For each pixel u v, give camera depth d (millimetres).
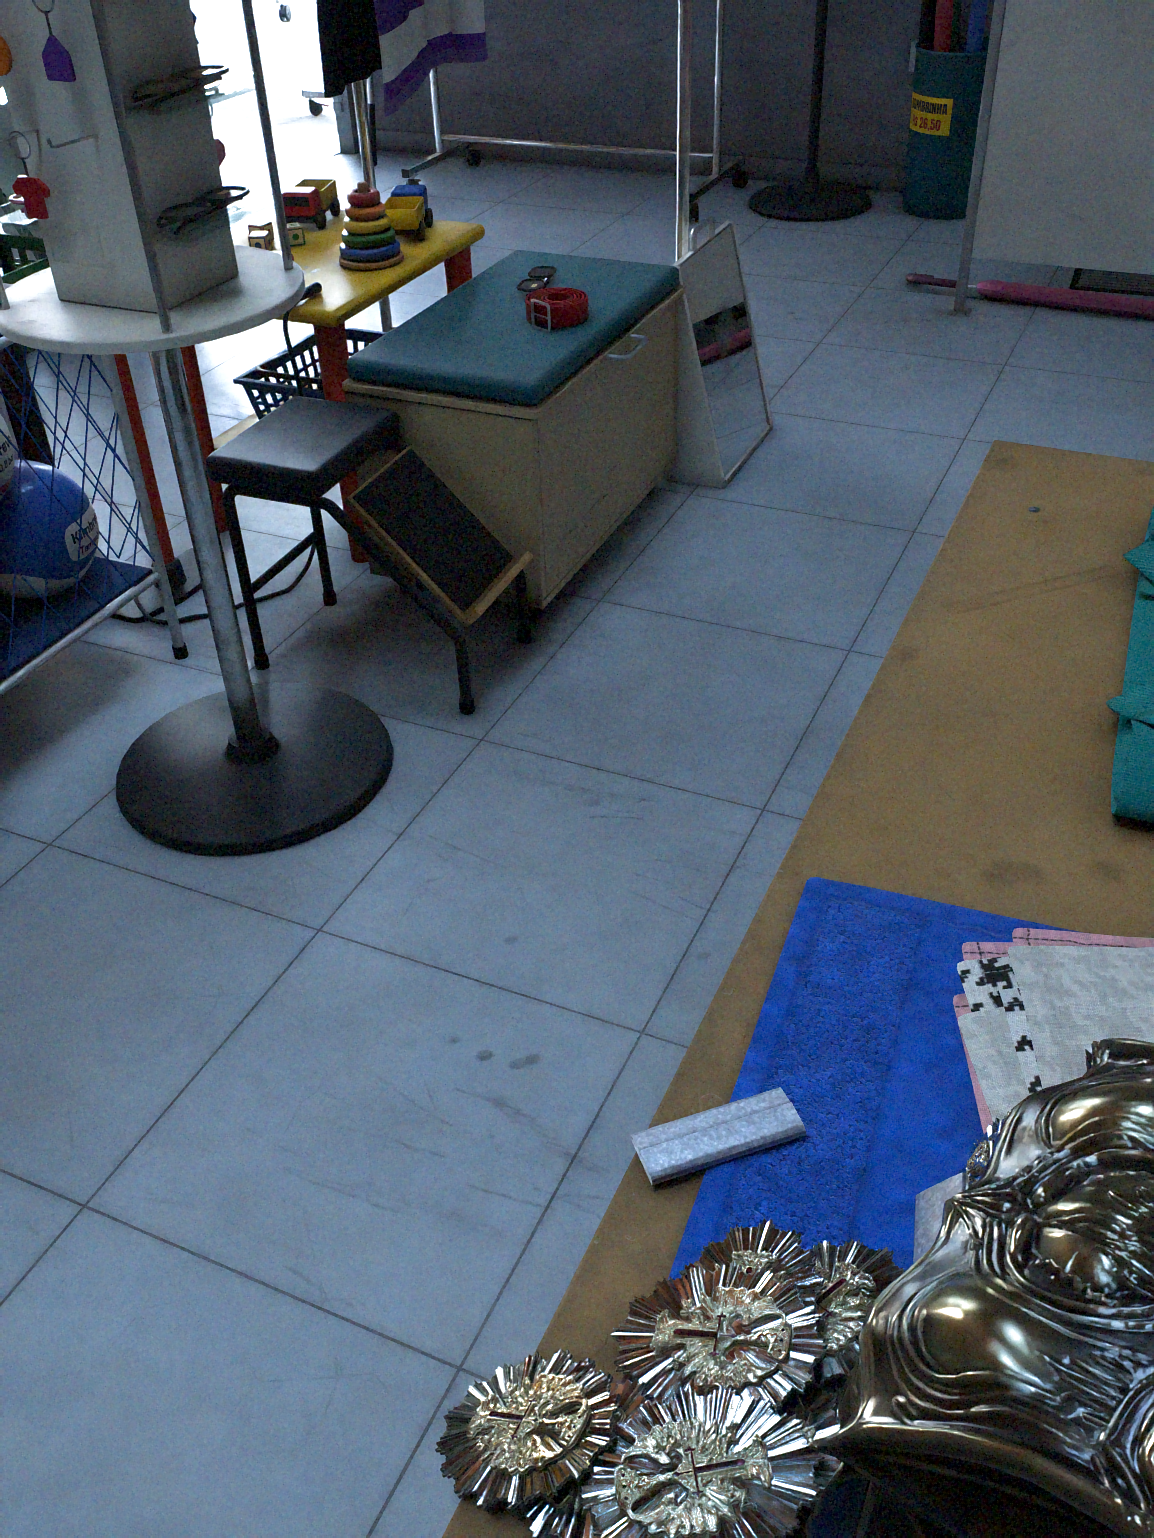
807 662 2223
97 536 2106
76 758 2078
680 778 1988
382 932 1751
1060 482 886
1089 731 668
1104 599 767
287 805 1926
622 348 2344
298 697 2145
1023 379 3141
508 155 4924
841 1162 468
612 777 1995
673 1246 449
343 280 2357
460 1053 1586
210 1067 1581
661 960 1695
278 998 1665
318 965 1708
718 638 2291
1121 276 3672
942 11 3839
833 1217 451
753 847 1860
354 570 2522
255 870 1856
